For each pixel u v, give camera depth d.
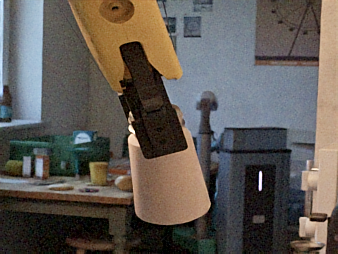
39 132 4.380
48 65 4.427
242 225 3.507
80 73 4.779
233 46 4.631
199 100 3.559
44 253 4.509
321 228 1.434
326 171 1.425
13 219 4.188
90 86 4.887
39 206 3.450
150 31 0.583
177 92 4.740
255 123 4.625
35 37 4.358
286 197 3.562
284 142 3.553
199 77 4.698
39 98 4.375
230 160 3.465
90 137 4.098
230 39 4.633
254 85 4.612
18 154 3.886
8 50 4.357
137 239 3.740
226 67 4.650
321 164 1.426
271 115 4.597
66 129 4.660
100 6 0.581
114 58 0.588
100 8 0.581
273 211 3.546
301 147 4.562
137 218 4.278
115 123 4.858
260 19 4.571
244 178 3.491
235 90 4.644
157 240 4.834
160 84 0.621
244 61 4.619
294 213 4.121
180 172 0.672
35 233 4.404
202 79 4.693
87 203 3.389
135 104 0.608
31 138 4.075
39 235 4.446
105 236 3.802
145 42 0.586
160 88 0.622
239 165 3.479
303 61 4.521
